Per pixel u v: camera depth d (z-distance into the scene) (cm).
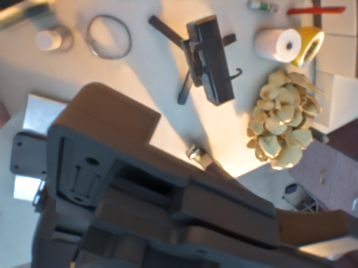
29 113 28.0
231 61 34.4
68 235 23.6
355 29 28.2
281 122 34.9
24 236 37.5
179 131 37.3
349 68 32.1
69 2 24.8
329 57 35.1
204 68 22.3
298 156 37.8
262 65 36.3
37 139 28.8
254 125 37.1
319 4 32.3
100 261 5.0
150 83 32.2
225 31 32.0
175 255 5.1
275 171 165.7
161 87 33.0
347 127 113.3
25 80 27.1
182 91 32.5
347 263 156.7
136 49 29.6
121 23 27.3
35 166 30.4
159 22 27.8
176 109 35.3
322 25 33.6
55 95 29.1
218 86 24.0
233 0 30.2
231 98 25.2
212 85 23.8
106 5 26.2
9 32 24.1
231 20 31.5
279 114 35.0
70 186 6.2
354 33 28.7
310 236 7.9
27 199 33.3
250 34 33.3
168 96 33.9
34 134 29.4
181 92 32.8
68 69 28.2
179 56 31.7
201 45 21.1
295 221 8.9
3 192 32.7
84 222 11.7
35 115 28.3
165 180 5.1
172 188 5.4
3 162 30.7
